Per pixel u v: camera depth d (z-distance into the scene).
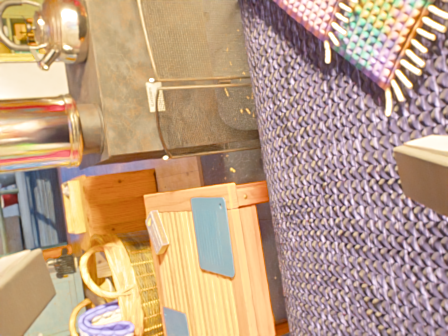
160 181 2.633
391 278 0.438
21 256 0.080
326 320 0.525
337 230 0.492
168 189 2.547
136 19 1.421
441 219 0.385
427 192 0.072
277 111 0.557
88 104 1.380
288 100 0.536
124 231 2.566
